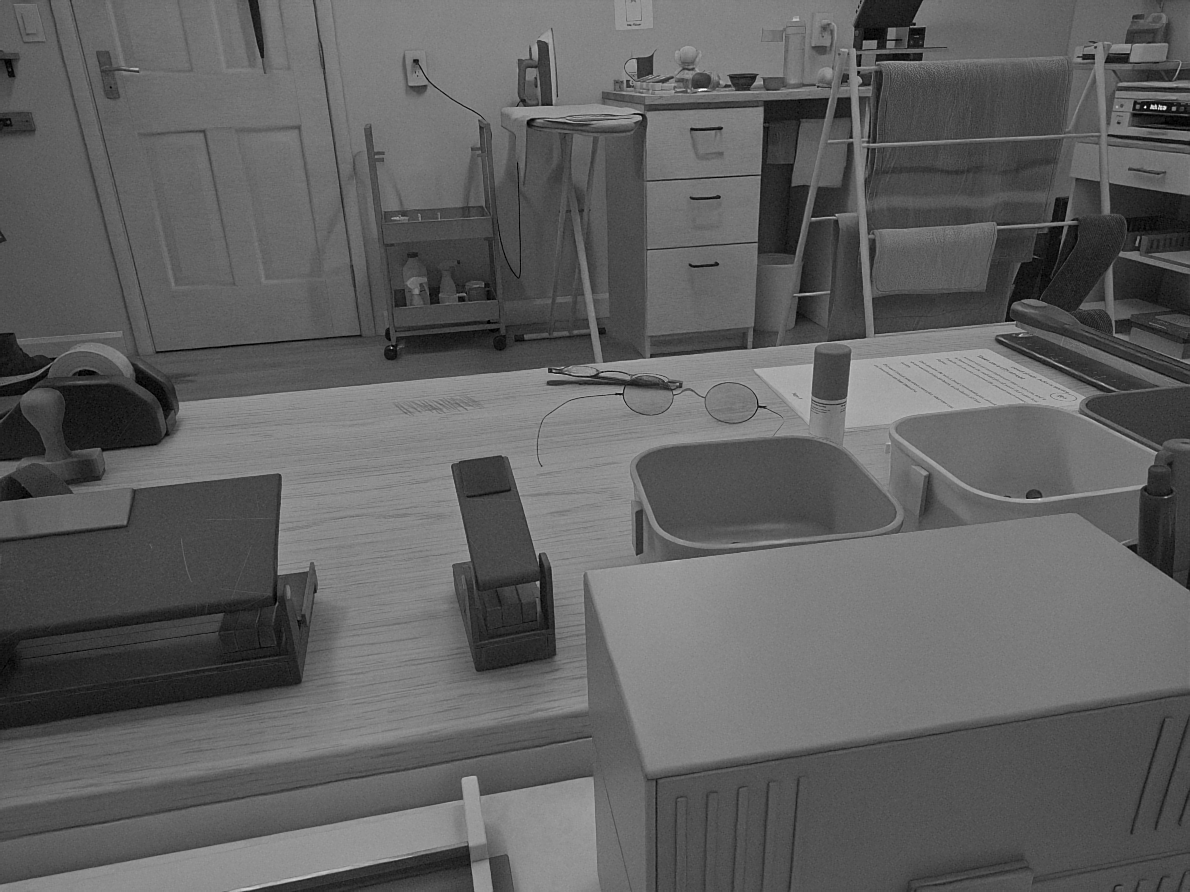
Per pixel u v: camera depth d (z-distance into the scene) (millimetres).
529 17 3265
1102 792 216
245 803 339
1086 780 213
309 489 550
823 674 215
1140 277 3367
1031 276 2546
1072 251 1878
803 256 3659
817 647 224
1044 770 209
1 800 319
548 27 3292
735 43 3461
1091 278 1892
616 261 3516
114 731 352
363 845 309
